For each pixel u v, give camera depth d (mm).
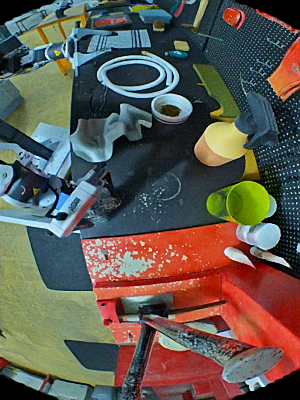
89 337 1206
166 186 413
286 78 178
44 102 1294
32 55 217
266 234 306
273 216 380
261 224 326
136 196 412
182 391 376
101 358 1182
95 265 397
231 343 85
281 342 108
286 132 272
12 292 1220
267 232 306
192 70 429
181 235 401
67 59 1142
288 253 317
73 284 1228
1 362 903
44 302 1220
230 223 403
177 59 432
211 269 396
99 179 308
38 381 718
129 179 413
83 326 1212
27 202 200
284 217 335
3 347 1154
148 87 417
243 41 219
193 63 431
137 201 412
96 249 399
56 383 893
